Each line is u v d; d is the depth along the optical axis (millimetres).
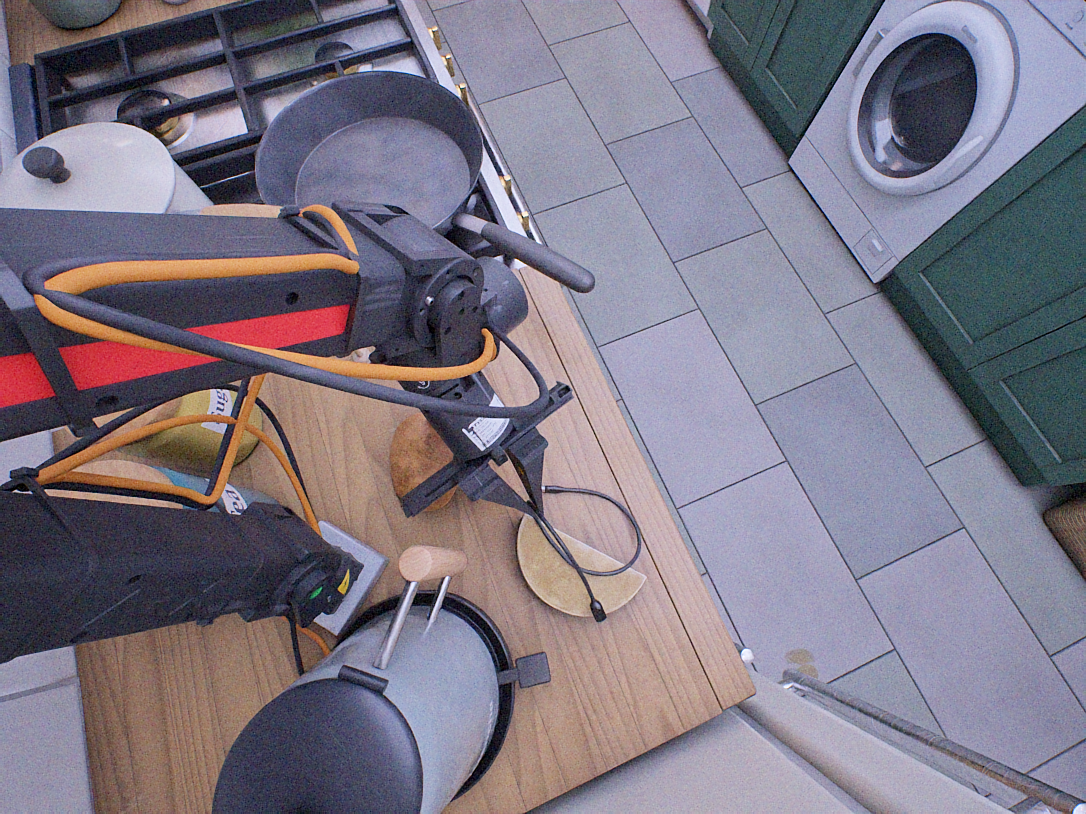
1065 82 986
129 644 450
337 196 569
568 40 1962
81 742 420
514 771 422
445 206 566
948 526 1384
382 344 249
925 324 1518
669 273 1633
